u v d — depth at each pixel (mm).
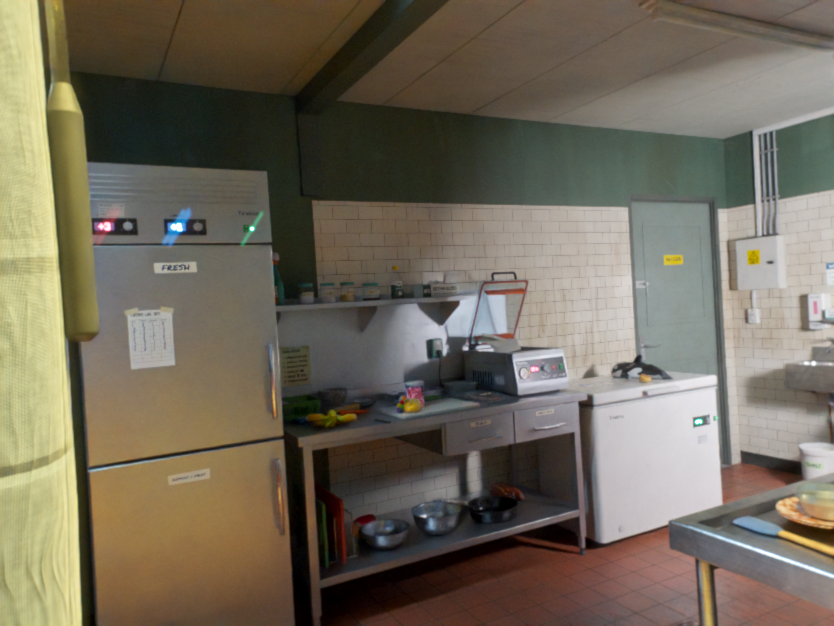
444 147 3852
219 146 3227
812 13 2809
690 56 3209
